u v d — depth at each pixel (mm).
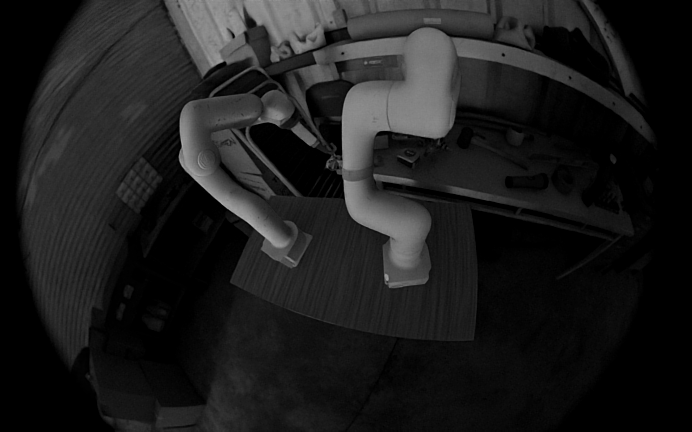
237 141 948
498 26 287
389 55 552
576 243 550
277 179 1297
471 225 507
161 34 754
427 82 178
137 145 1001
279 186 1328
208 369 871
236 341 1045
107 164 737
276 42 911
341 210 697
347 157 302
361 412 591
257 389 766
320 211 722
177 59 1065
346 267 554
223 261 1587
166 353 862
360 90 239
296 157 1100
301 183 1128
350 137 281
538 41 281
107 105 579
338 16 648
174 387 543
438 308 398
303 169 1176
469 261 444
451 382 574
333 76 1029
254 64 919
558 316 454
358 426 518
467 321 344
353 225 642
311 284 546
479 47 356
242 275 627
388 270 442
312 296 520
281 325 1091
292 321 1098
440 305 401
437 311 393
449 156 634
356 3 588
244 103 341
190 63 1214
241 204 443
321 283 541
